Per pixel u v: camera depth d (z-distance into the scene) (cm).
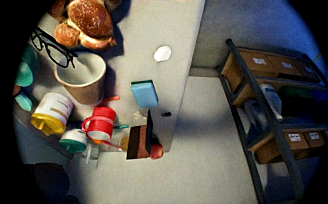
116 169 78.7
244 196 75.5
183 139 94.1
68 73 30.3
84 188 70.4
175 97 44.5
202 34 113.9
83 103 32.8
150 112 50.9
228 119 107.6
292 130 66.5
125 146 61.6
